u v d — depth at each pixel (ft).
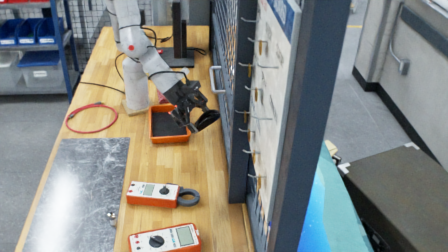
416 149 6.063
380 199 5.168
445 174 5.599
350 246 3.712
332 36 1.778
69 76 11.458
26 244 3.559
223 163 4.638
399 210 5.011
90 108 5.460
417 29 9.740
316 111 2.007
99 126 5.130
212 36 6.806
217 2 6.024
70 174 4.365
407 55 10.434
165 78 4.091
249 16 2.995
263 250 3.421
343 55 14.395
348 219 3.989
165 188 4.056
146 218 3.919
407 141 10.293
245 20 2.902
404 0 10.436
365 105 11.665
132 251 3.425
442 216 4.930
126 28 3.943
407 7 10.193
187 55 6.781
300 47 1.923
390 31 11.212
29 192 8.309
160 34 7.587
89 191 4.168
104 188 4.216
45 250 3.522
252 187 4.077
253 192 4.120
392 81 11.303
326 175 4.523
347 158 9.655
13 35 10.531
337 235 3.819
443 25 8.788
